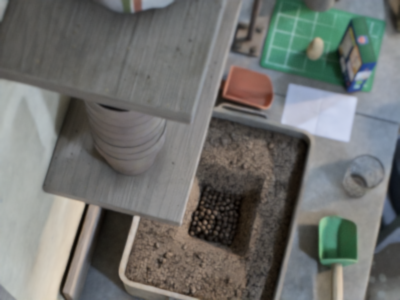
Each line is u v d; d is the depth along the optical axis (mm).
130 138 907
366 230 1582
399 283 2378
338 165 1618
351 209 1593
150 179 1075
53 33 729
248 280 1434
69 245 1410
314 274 1557
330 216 1565
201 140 1091
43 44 726
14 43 726
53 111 1029
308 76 1669
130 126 871
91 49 724
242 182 1506
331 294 1513
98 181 1074
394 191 2186
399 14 1681
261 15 1710
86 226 1435
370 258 1566
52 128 1048
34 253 1139
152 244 1453
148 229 1462
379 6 1717
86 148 1087
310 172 1614
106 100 723
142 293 1479
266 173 1488
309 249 1571
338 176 1612
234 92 1659
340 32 1697
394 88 1665
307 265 1562
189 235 1500
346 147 1629
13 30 729
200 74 718
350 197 1600
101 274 1556
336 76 1669
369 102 1656
